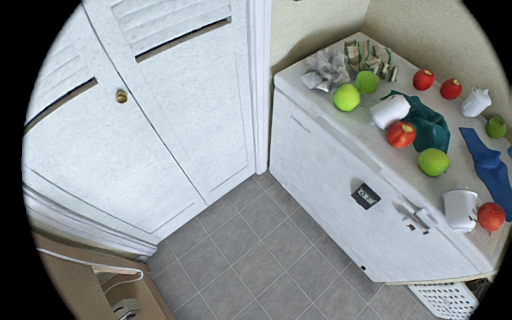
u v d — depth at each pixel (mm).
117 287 1024
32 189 489
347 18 919
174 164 870
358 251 1105
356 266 1260
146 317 969
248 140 1139
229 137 1018
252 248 1292
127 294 1013
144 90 562
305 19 757
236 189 1469
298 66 813
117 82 495
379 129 681
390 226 767
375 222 831
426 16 784
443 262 636
